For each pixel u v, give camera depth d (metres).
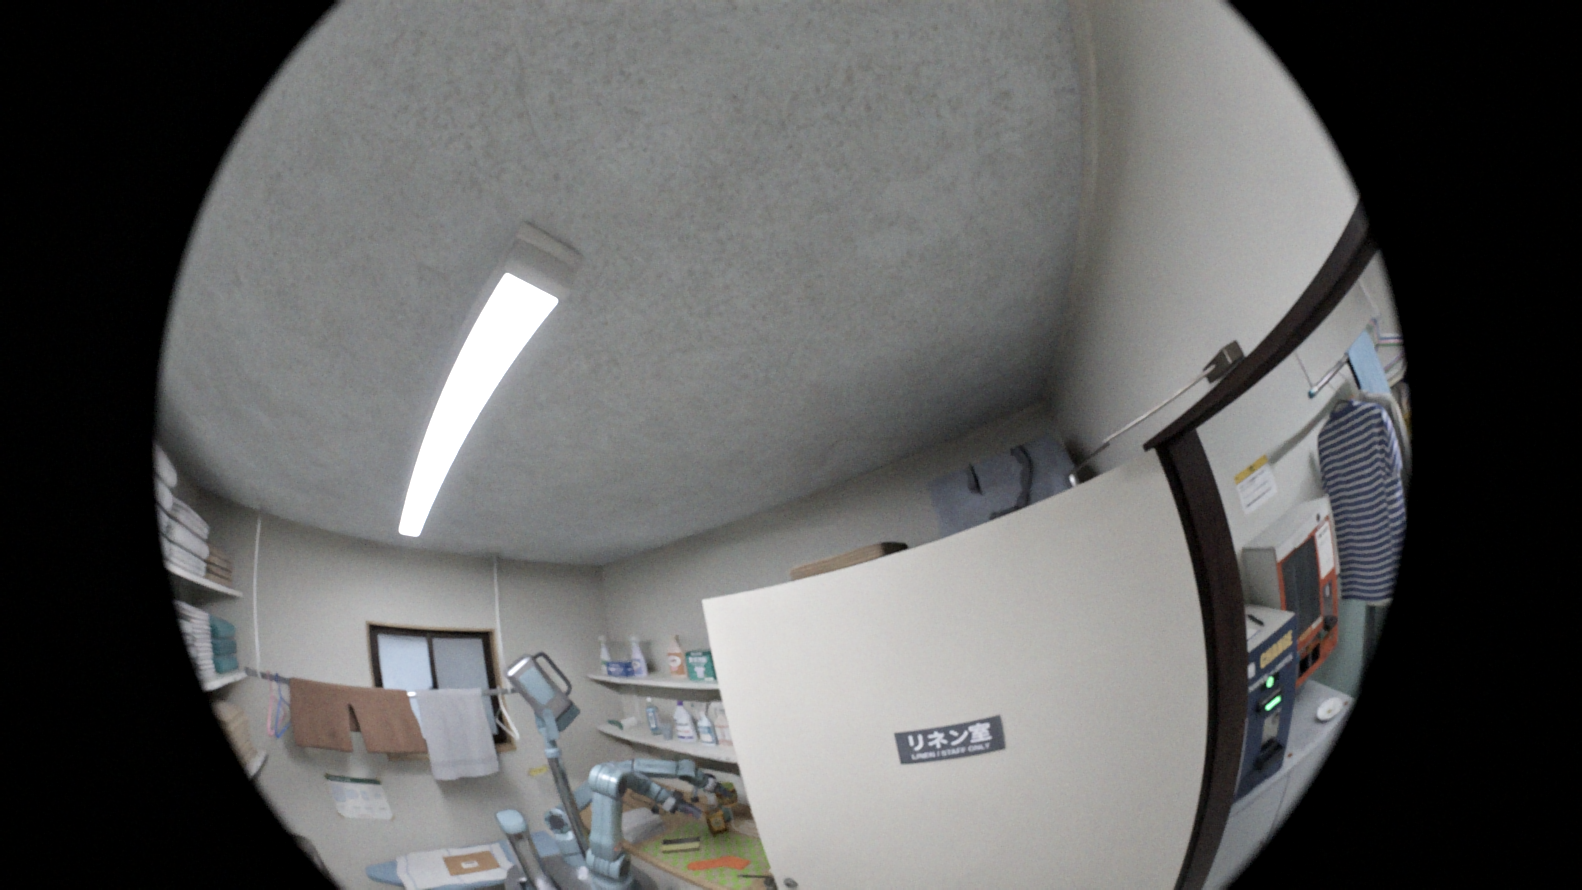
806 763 0.593
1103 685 0.369
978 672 0.496
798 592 0.713
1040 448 0.823
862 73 0.214
